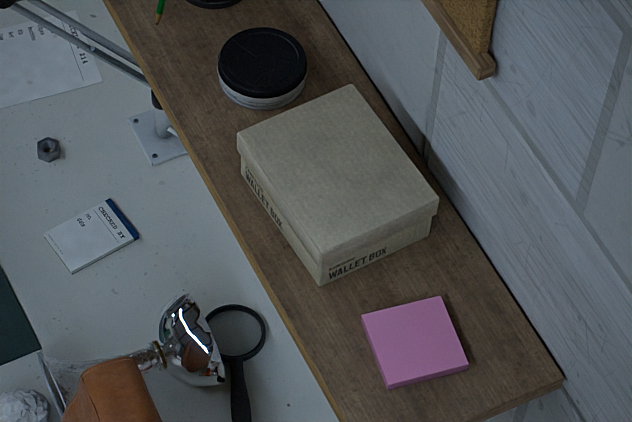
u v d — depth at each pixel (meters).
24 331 2.184
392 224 1.531
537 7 1.307
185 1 1.752
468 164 1.552
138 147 2.365
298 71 1.665
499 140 1.467
